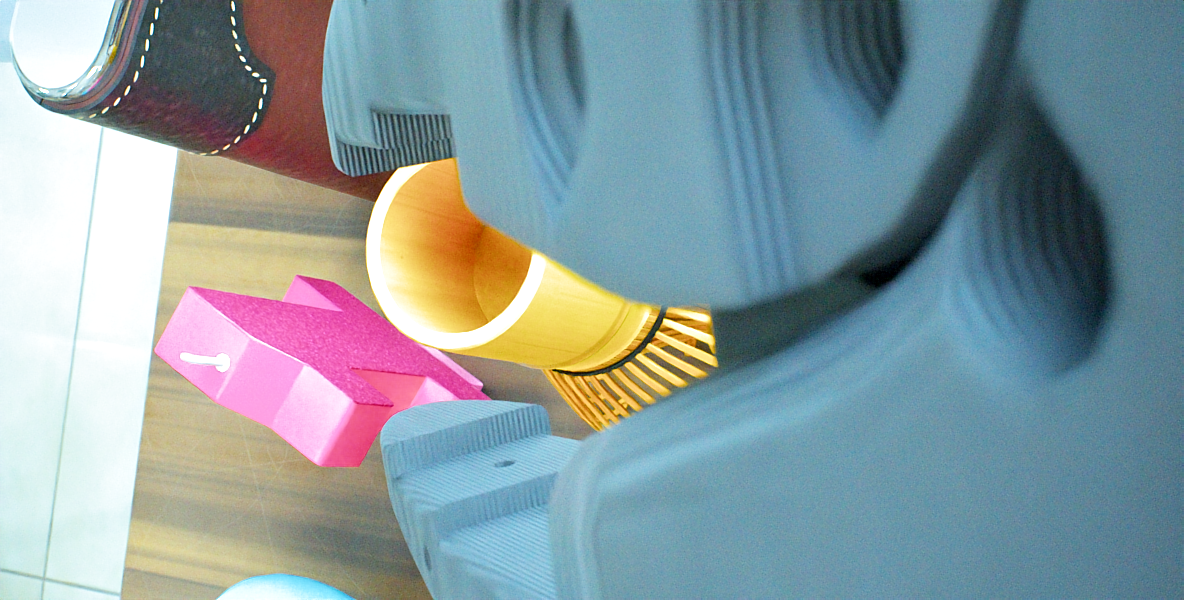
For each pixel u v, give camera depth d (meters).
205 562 0.385
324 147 0.324
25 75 0.271
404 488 0.107
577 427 0.350
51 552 1.597
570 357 0.262
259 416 0.292
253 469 0.382
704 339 0.286
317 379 0.290
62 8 0.268
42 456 1.610
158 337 0.395
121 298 1.586
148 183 1.584
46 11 0.270
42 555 1.601
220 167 0.392
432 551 0.102
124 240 1.590
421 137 0.098
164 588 0.389
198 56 0.281
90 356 1.596
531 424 0.113
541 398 0.354
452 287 0.264
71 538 1.589
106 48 0.265
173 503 0.390
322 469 0.375
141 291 1.577
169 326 0.294
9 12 1.662
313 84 0.313
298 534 0.376
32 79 0.270
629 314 0.264
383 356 0.327
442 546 0.100
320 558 0.373
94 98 0.269
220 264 0.390
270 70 0.299
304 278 0.349
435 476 0.107
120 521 1.567
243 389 0.290
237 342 0.288
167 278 0.396
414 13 0.085
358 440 0.295
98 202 1.606
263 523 0.380
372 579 0.367
